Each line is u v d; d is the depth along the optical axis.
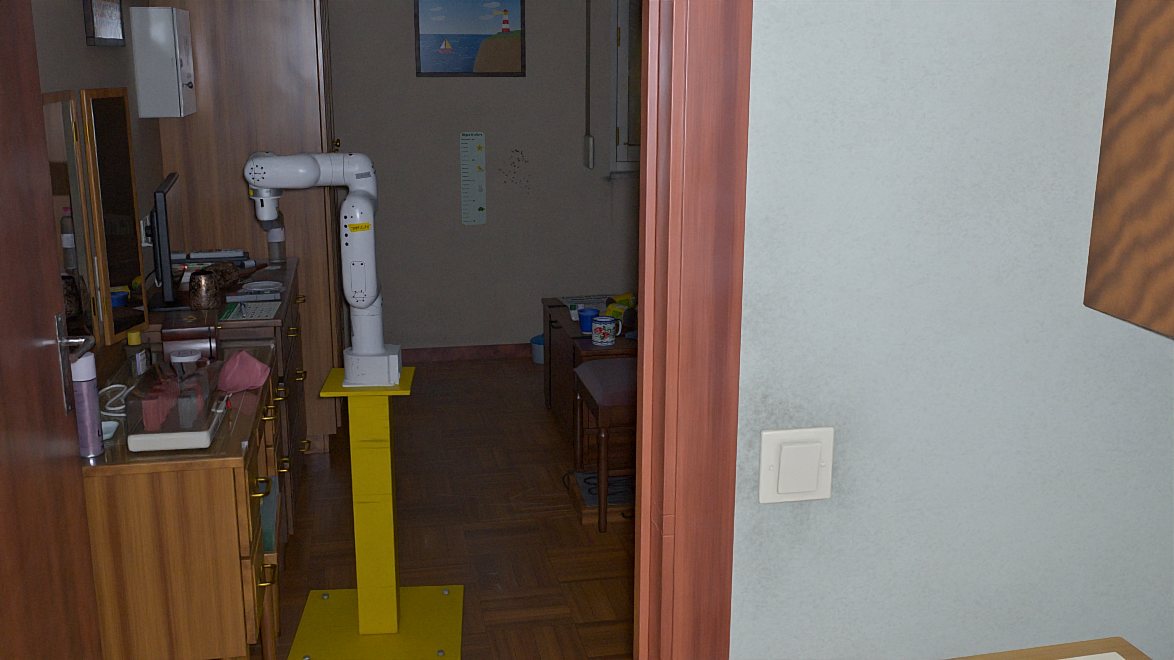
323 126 4.052
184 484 2.207
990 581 1.297
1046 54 1.159
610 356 4.023
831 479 1.215
